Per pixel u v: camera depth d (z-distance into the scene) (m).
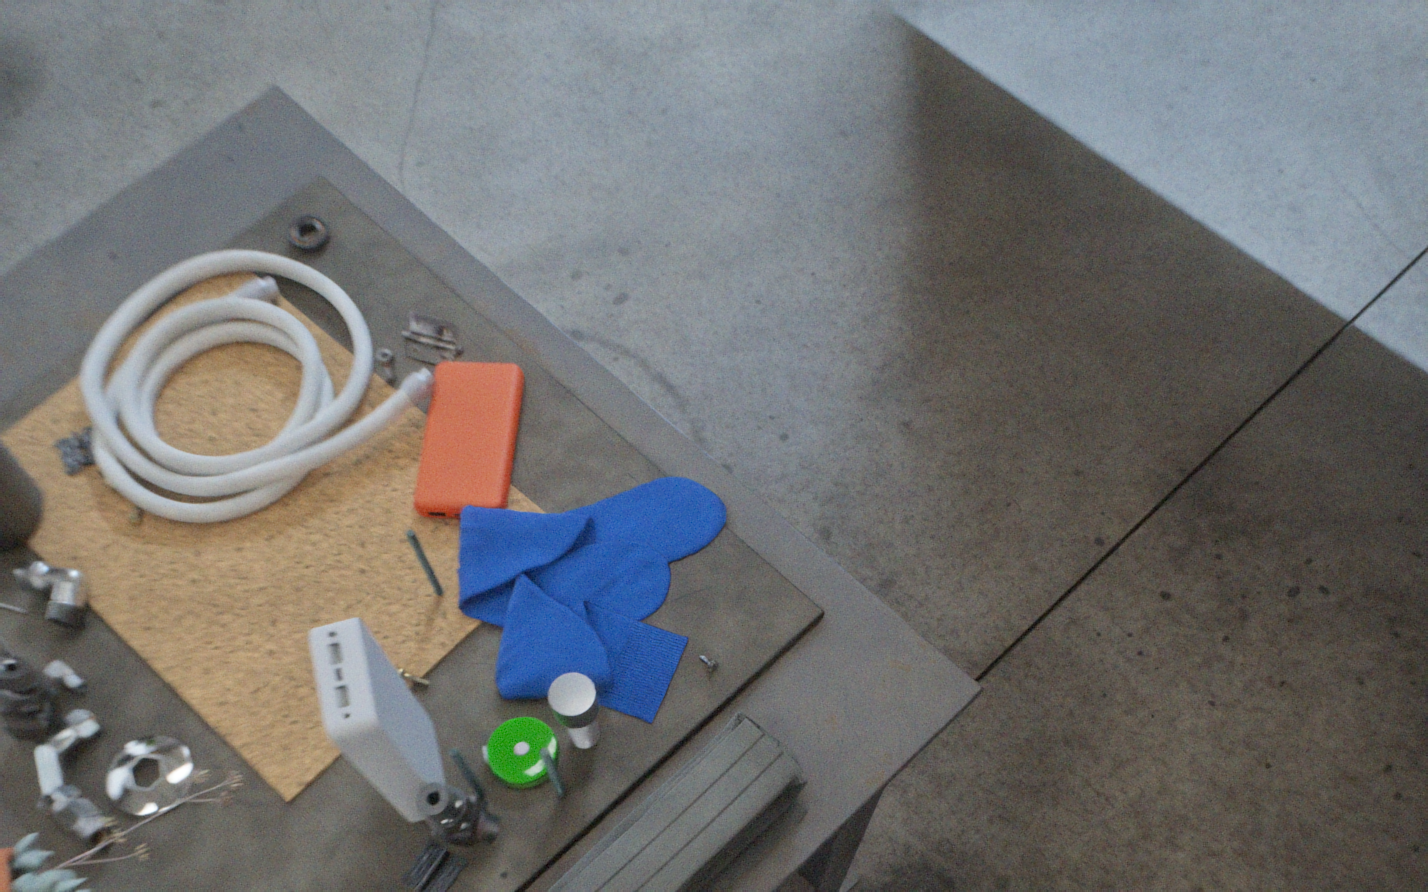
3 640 0.710
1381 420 1.446
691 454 0.744
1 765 0.683
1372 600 1.369
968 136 1.616
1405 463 1.426
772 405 1.486
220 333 0.760
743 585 0.703
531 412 0.749
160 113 1.683
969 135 1.616
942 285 1.537
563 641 0.678
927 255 1.554
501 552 0.696
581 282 1.561
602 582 0.700
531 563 0.694
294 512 0.728
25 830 0.678
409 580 0.709
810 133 1.628
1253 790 1.300
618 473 0.732
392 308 0.780
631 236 1.582
